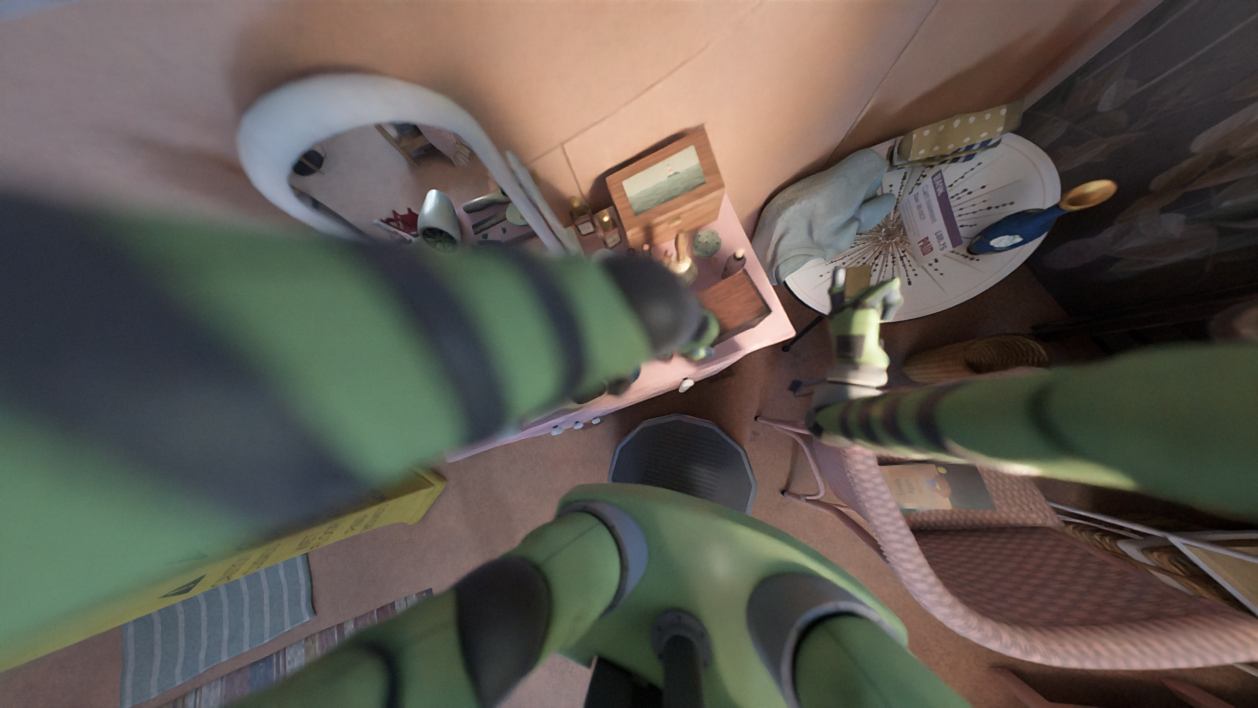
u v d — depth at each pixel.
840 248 0.848
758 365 1.338
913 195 0.815
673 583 0.439
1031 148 0.821
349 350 0.057
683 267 0.588
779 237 0.886
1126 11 0.906
